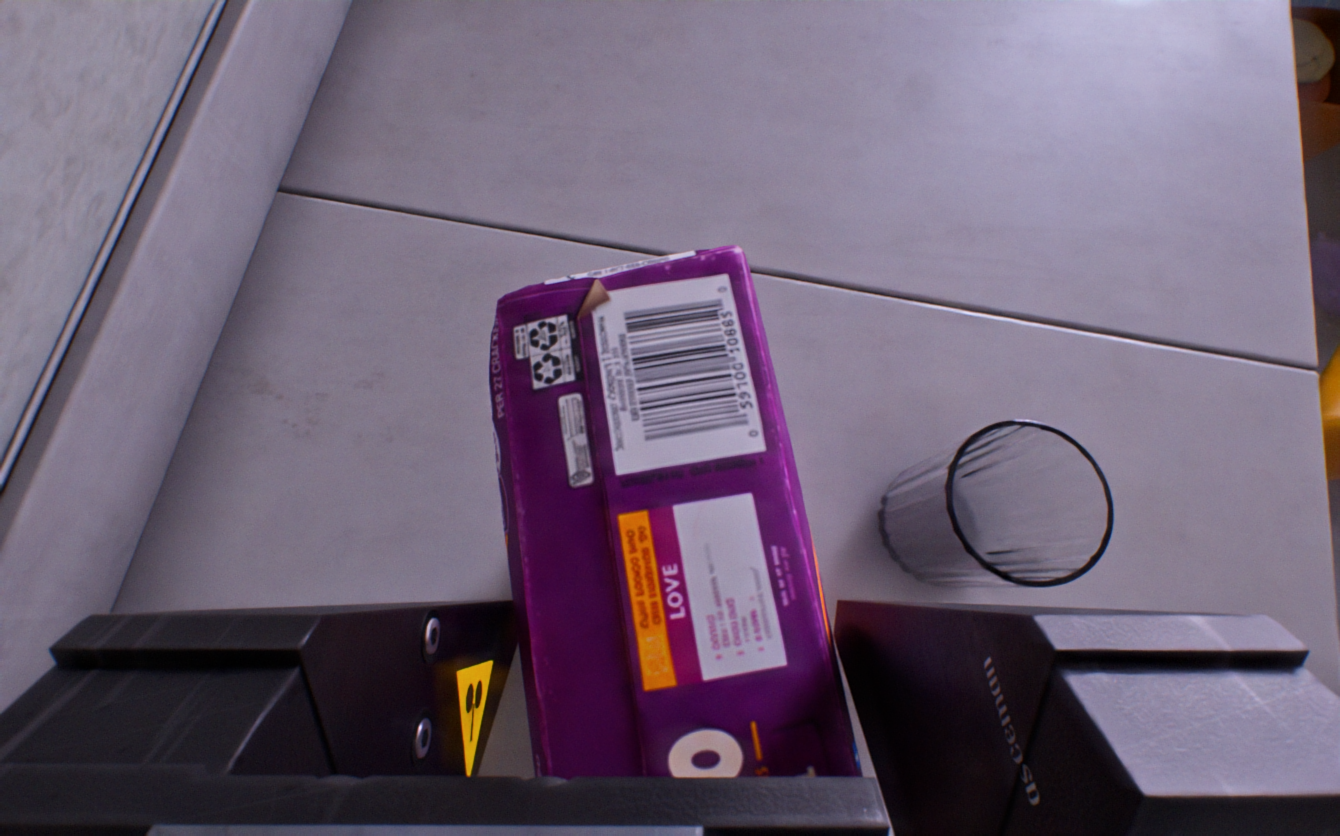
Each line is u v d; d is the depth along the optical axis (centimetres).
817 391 37.5
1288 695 6.3
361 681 8.0
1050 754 6.8
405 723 9.3
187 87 34.4
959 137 42.1
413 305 38.5
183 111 33.6
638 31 43.9
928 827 10.0
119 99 30.8
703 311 15.7
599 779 5.2
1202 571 35.1
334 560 34.6
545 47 43.4
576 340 15.6
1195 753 5.8
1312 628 34.5
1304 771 5.6
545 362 15.6
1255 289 39.6
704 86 42.8
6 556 27.9
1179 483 36.4
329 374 37.3
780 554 14.2
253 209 38.4
